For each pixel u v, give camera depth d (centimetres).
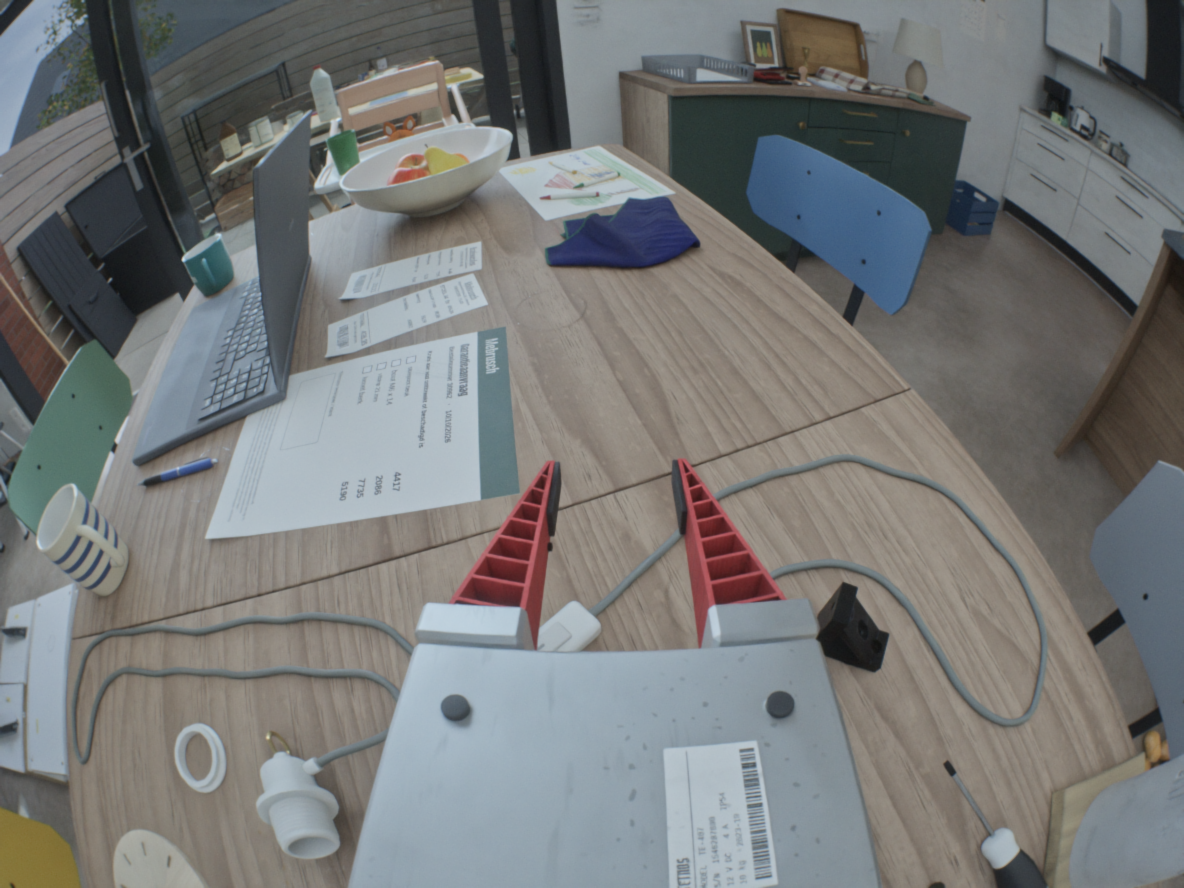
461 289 57.1
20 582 109.7
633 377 44.9
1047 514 107.5
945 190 180.8
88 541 28.8
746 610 11.8
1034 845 14.6
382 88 116.9
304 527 36.8
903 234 60.2
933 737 22.6
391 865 6.0
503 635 11.5
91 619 30.0
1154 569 27.5
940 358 153.4
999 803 18.0
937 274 191.3
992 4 131.4
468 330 51.6
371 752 25.4
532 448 40.5
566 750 8.4
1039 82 174.7
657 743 8.5
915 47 135.6
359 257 67.2
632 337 48.6
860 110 142.7
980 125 200.8
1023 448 124.1
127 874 13.8
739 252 58.7
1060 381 142.4
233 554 35.3
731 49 154.1
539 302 53.8
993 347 156.6
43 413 46.0
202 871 17.2
